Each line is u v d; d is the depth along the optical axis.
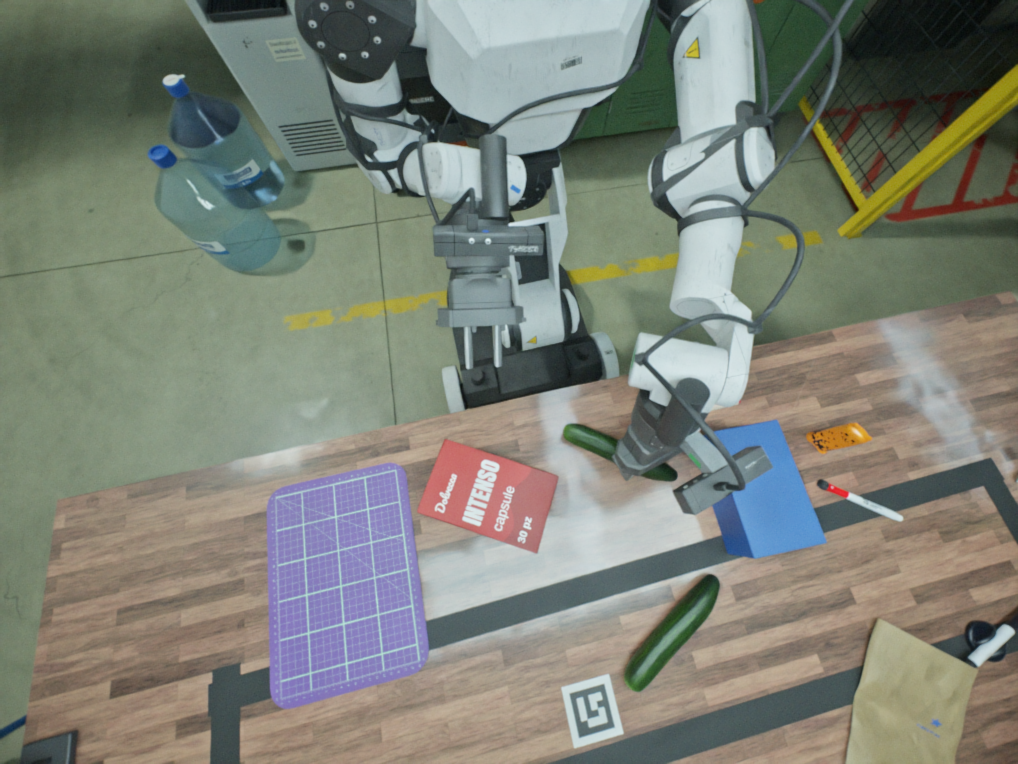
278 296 1.678
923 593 0.648
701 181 0.509
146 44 2.164
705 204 0.513
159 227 1.780
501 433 0.720
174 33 2.197
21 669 1.237
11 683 1.225
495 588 0.638
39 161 1.889
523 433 0.721
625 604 0.634
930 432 0.736
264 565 0.643
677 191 0.533
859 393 0.758
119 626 0.612
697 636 0.622
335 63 0.526
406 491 0.681
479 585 0.639
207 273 1.708
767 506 0.610
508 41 0.467
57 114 1.987
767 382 0.762
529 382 1.374
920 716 0.584
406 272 1.728
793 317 1.692
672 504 0.685
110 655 0.599
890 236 1.839
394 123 0.610
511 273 0.902
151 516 0.664
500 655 0.609
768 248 1.805
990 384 0.769
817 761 0.574
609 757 0.570
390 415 1.521
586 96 0.574
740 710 0.591
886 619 0.634
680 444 0.497
